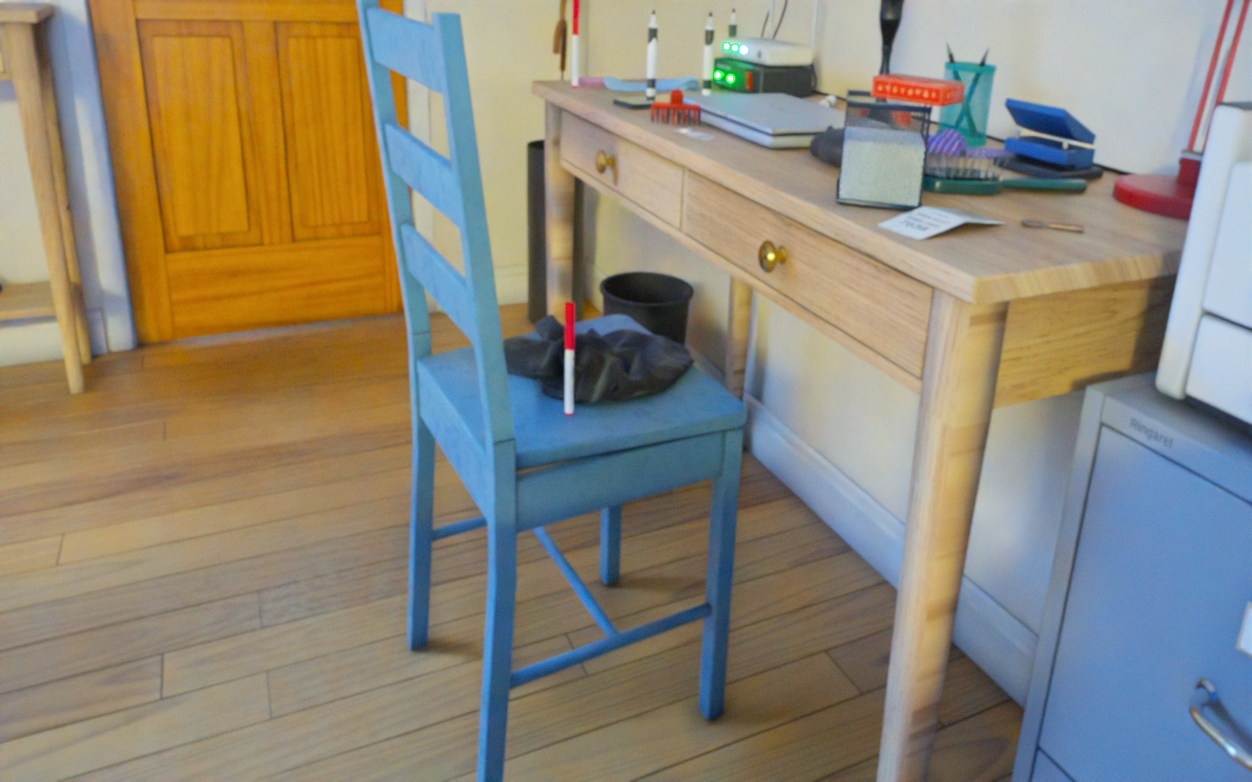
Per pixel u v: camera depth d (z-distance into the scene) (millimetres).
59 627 1650
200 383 2565
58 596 1726
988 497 1626
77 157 2558
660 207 1478
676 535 1999
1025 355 934
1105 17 1321
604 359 1411
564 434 1266
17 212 2532
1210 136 787
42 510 1976
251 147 2761
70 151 2547
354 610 1727
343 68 2805
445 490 2121
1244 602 758
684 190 1400
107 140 2579
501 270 3204
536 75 3073
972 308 857
